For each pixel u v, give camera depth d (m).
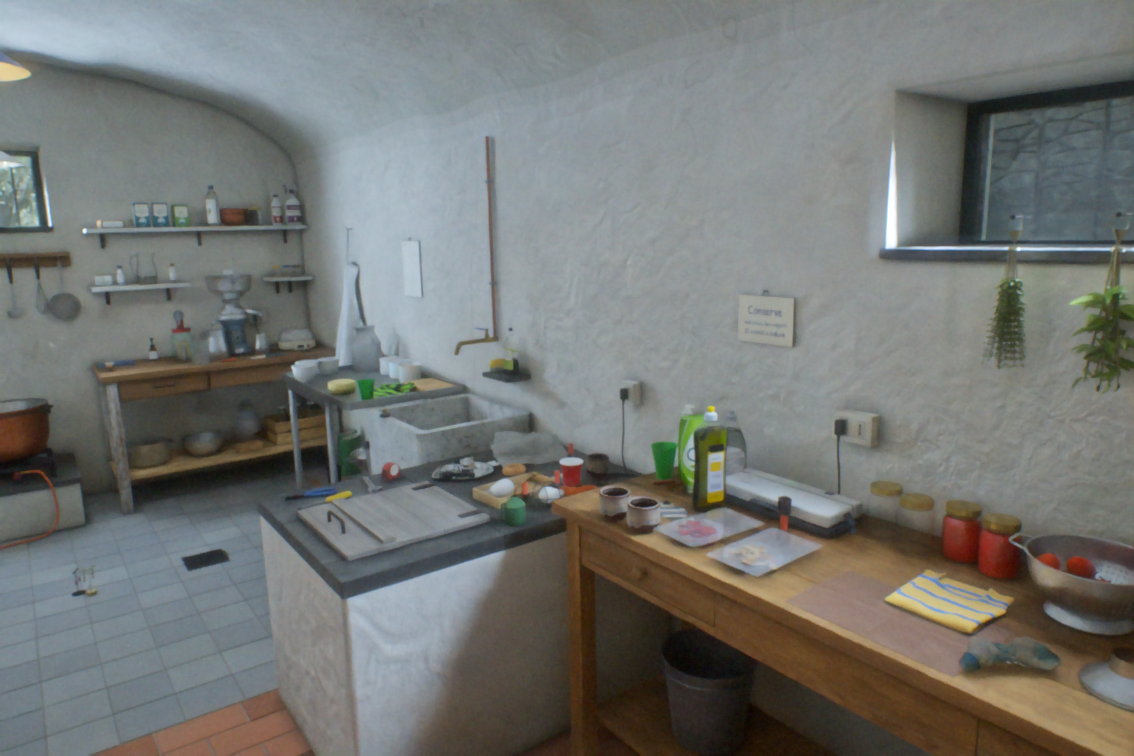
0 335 4.552
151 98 4.857
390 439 3.239
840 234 1.999
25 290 4.597
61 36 3.888
